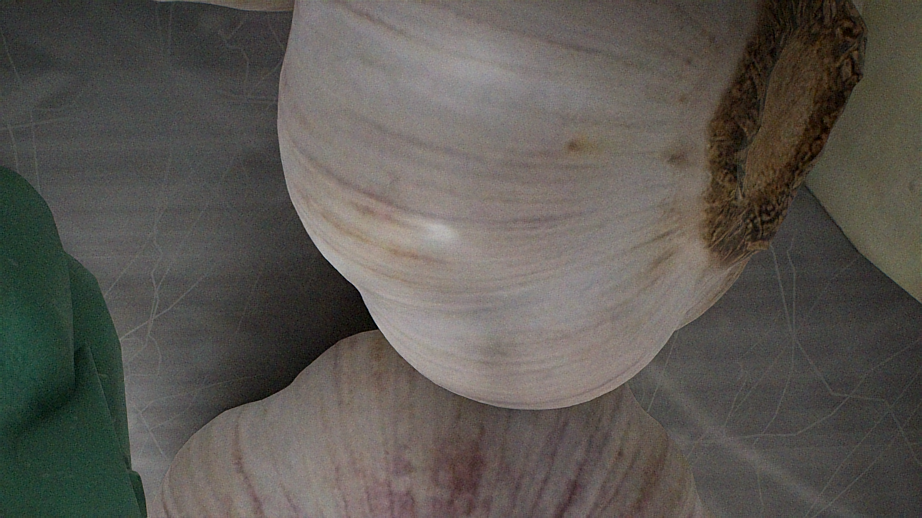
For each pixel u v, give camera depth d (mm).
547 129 124
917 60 172
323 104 130
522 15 119
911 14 170
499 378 139
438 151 125
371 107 126
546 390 139
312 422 158
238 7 159
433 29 121
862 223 180
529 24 119
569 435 157
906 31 171
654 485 158
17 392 90
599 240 130
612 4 120
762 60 129
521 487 154
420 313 137
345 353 162
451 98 123
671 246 134
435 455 153
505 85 122
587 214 128
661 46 124
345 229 132
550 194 126
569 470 156
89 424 90
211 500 160
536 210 126
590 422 158
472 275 130
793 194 144
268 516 157
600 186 127
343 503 154
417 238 129
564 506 154
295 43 135
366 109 127
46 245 93
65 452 89
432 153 125
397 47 123
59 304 91
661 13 122
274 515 157
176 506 163
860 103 174
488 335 137
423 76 123
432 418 154
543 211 127
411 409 155
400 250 130
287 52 139
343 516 154
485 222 127
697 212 132
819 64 140
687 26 124
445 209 126
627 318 135
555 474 155
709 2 125
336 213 132
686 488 162
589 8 119
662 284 136
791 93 139
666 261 135
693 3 124
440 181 125
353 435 155
